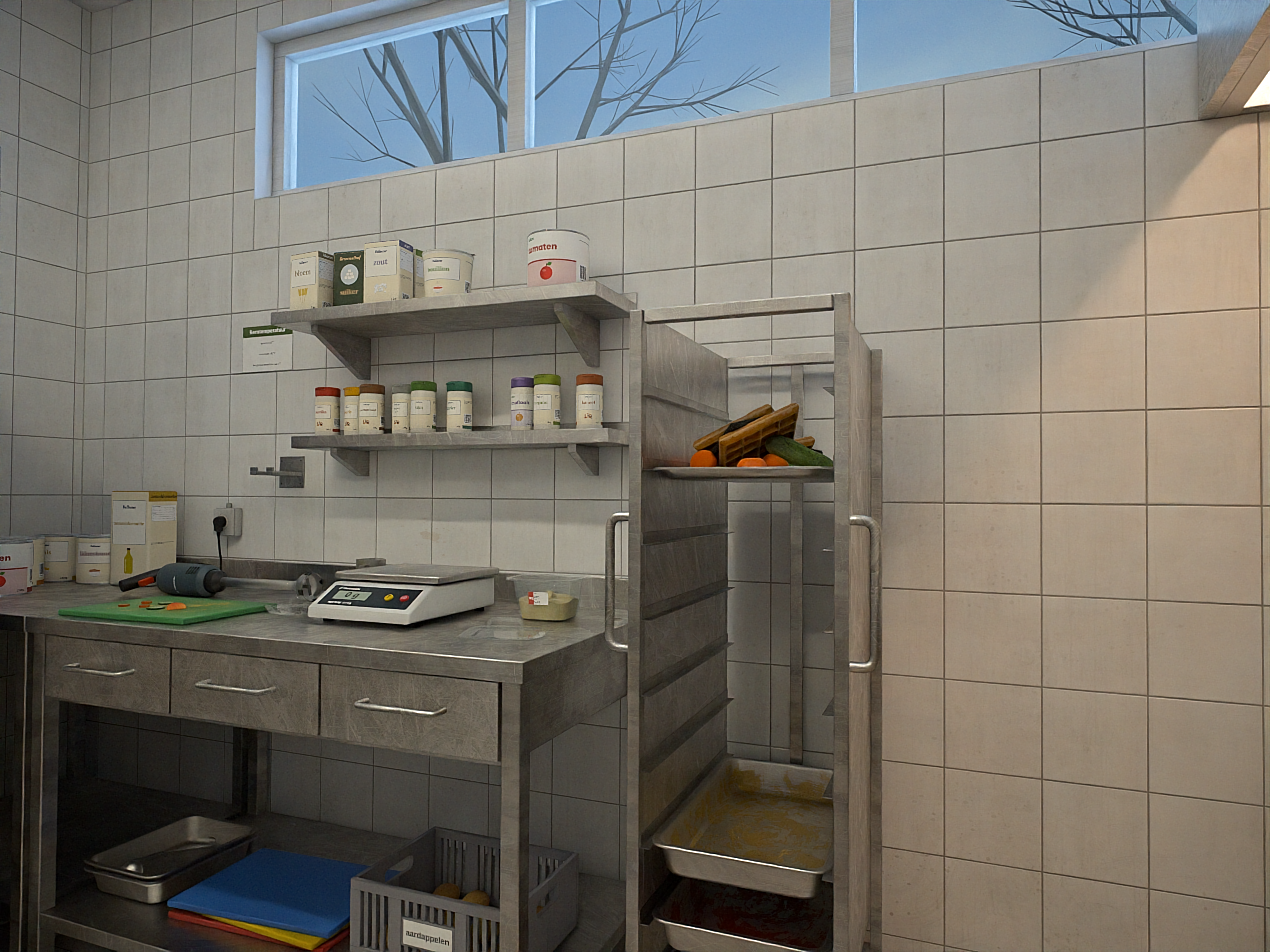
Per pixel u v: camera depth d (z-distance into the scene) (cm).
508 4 241.0
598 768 215.5
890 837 188.1
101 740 285.5
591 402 206.3
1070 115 177.5
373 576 192.5
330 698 161.5
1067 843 174.8
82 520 291.4
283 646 164.7
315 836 235.8
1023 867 177.9
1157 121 171.4
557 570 221.2
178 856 218.1
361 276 223.6
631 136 215.5
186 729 270.6
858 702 162.9
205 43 273.8
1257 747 162.8
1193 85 169.2
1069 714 175.2
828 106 196.8
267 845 229.6
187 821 227.8
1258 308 164.5
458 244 235.0
